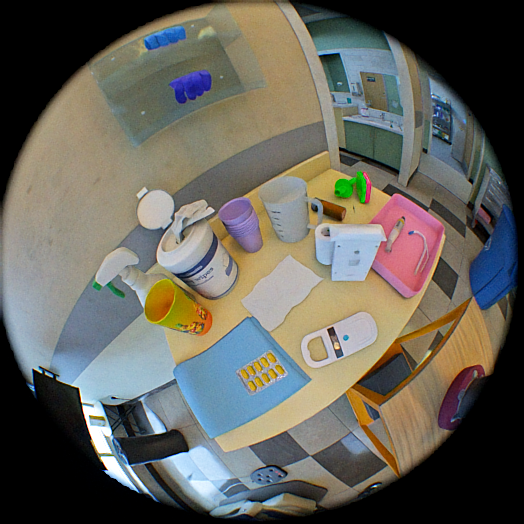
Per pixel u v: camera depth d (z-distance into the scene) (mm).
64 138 83
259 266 374
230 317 326
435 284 770
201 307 313
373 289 262
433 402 94
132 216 300
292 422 178
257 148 364
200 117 249
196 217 253
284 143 388
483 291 338
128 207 283
